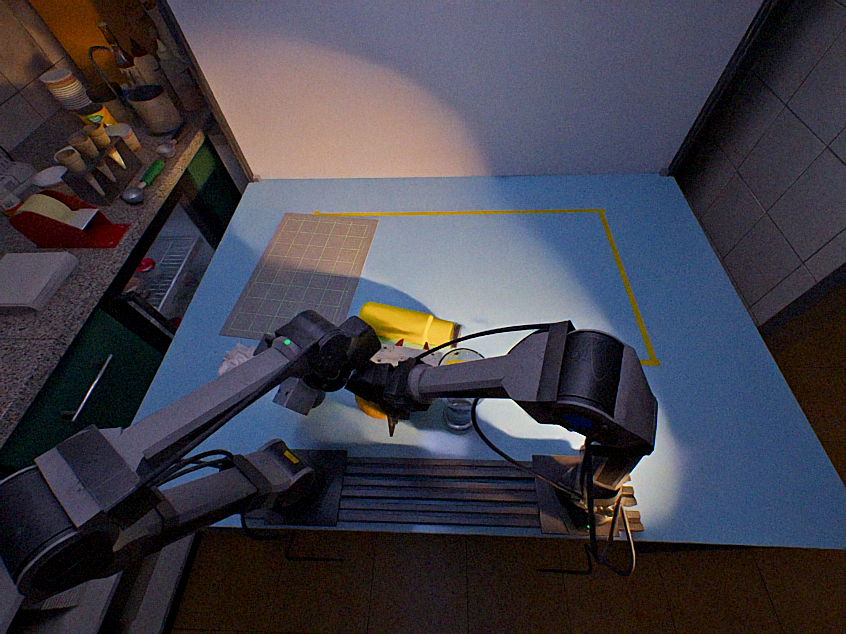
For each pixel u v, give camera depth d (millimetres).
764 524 640
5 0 1230
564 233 1048
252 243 1075
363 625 1233
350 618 1245
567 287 941
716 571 1279
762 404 755
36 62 1317
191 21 887
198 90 1394
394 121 1069
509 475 670
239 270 1018
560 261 990
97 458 306
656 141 1095
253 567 1336
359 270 996
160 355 1123
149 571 1225
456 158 1159
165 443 328
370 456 727
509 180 1191
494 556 1325
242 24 888
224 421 336
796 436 718
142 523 365
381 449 734
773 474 683
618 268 969
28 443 775
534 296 929
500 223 1082
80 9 1254
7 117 1231
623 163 1157
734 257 1209
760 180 1113
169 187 1132
